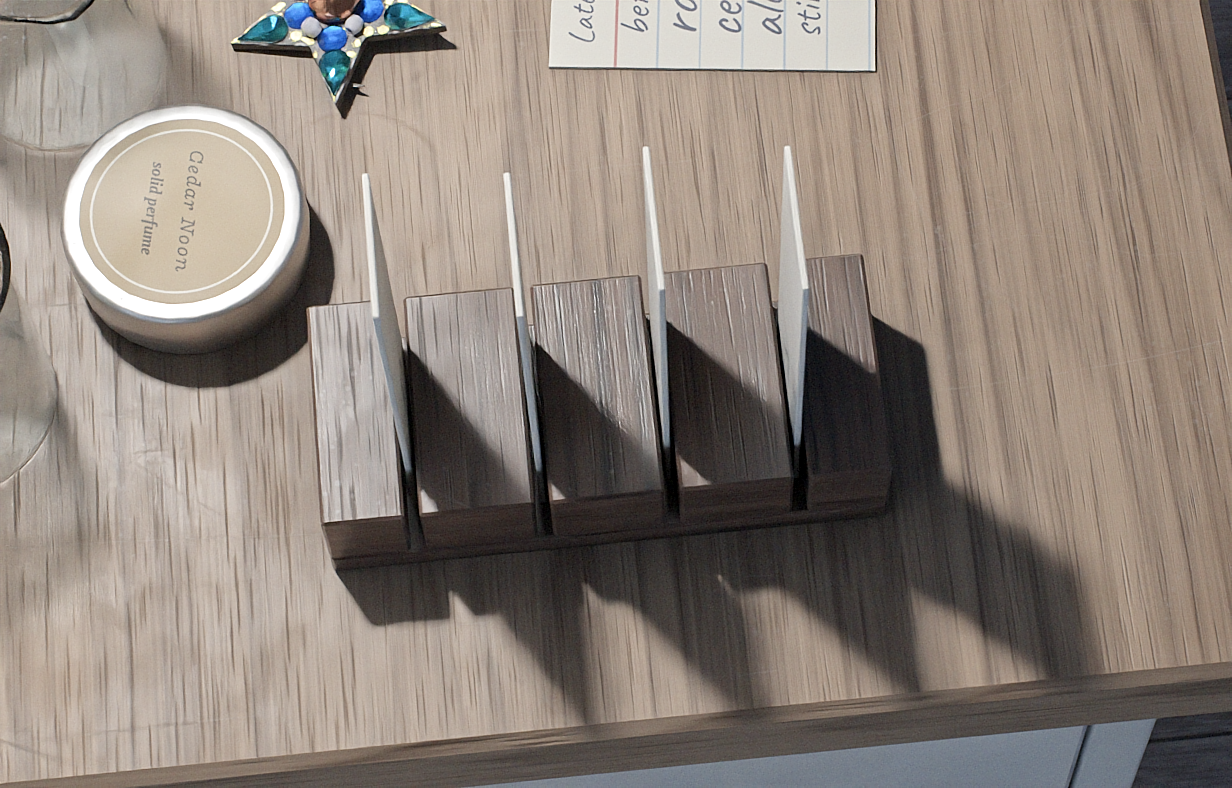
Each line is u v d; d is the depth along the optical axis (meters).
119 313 0.832
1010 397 0.841
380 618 0.822
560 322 0.819
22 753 0.810
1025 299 0.852
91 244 0.837
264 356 0.849
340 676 0.816
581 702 0.813
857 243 0.859
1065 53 0.879
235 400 0.845
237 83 0.880
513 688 0.814
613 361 0.814
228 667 0.818
